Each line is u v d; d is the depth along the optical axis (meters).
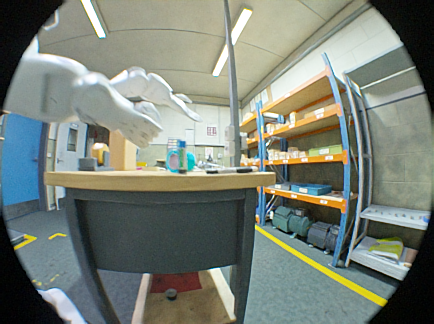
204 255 0.420
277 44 1.632
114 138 0.636
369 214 0.639
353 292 0.429
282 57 1.915
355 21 0.637
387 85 0.594
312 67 1.446
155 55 1.873
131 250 0.353
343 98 1.108
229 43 0.784
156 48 1.712
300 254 1.080
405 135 0.518
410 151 0.484
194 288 0.601
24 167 1.067
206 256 0.422
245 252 0.413
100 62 1.656
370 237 0.743
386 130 0.689
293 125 1.401
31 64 0.059
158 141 3.181
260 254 1.213
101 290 0.275
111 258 0.328
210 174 0.373
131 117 0.255
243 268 0.408
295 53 1.684
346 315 0.306
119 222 0.352
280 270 0.910
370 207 0.751
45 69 0.077
